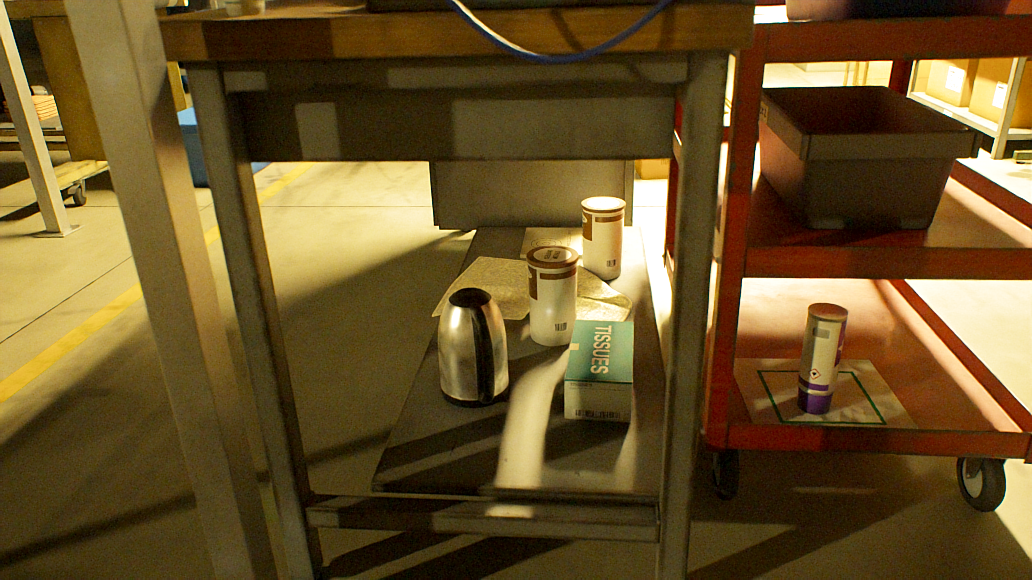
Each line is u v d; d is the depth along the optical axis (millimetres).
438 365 1523
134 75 763
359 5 1005
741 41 793
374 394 1784
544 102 914
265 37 843
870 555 1266
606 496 1153
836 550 1279
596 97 905
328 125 954
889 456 1505
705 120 858
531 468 1209
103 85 771
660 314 2119
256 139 972
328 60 878
